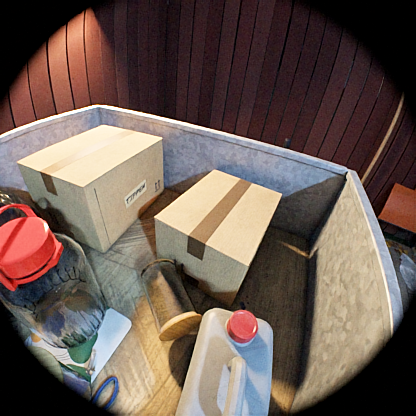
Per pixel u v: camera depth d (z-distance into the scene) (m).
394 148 1.261
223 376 0.247
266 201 0.615
